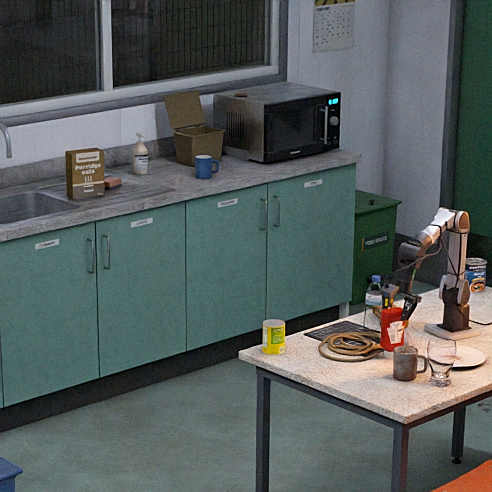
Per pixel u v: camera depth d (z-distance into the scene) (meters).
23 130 6.418
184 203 6.369
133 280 6.289
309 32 7.421
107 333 6.269
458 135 7.684
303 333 5.074
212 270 6.586
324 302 7.146
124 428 6.149
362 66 7.745
